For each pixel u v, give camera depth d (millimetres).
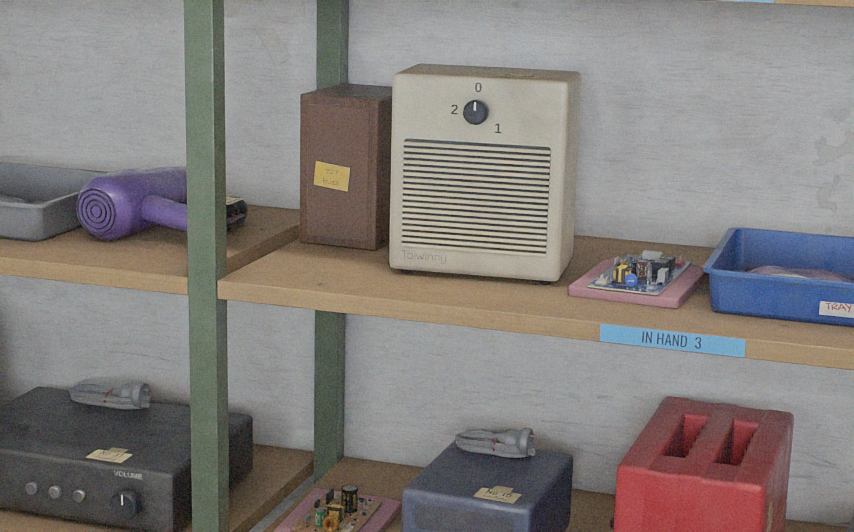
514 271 1716
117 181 1862
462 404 2105
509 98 1668
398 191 1723
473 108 1663
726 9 1867
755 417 1846
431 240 1727
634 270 1727
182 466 1877
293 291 1678
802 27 1845
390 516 1939
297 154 2091
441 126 1693
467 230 1715
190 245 1702
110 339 2256
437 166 1706
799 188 1892
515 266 1715
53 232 1886
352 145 1839
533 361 2057
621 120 1941
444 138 1696
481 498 1759
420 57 2003
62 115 2190
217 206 1687
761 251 1811
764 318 1608
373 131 1826
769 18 1854
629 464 1676
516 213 1699
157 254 1818
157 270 1742
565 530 1936
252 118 2099
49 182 2091
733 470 1671
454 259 1729
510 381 2075
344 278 1729
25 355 2310
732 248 1786
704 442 1750
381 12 2005
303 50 2051
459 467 1853
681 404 1880
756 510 1631
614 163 1957
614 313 1612
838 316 1581
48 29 2163
